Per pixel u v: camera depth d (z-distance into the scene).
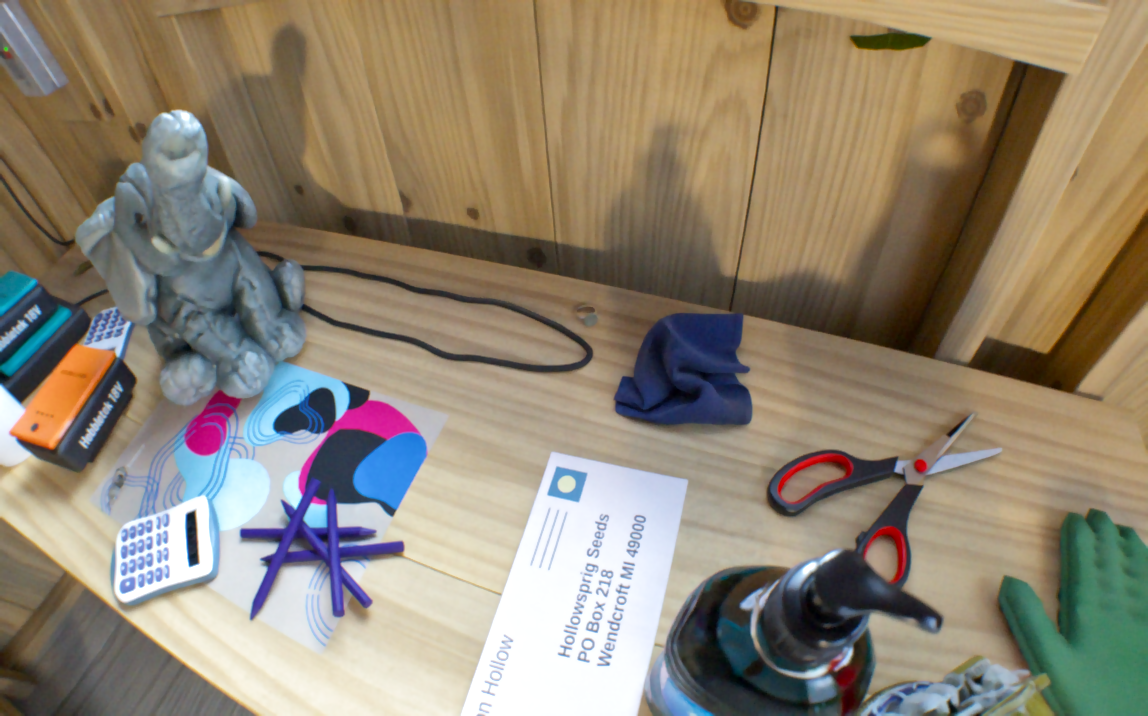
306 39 0.544
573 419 0.464
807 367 0.487
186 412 0.479
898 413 0.450
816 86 0.427
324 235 0.641
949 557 0.365
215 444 0.455
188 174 0.305
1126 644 0.286
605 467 0.431
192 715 0.990
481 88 0.532
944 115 0.400
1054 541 0.360
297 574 0.380
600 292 0.556
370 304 0.560
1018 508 0.382
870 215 0.492
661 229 0.588
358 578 0.380
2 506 0.408
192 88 0.555
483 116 0.556
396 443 0.454
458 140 0.588
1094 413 0.431
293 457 0.446
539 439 0.453
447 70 0.528
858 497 0.405
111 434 0.463
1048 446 0.415
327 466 0.441
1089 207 0.395
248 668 0.332
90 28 0.542
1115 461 0.397
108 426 0.451
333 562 0.362
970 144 0.407
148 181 0.346
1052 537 0.362
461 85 0.536
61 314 0.526
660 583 0.371
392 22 0.503
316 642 0.347
